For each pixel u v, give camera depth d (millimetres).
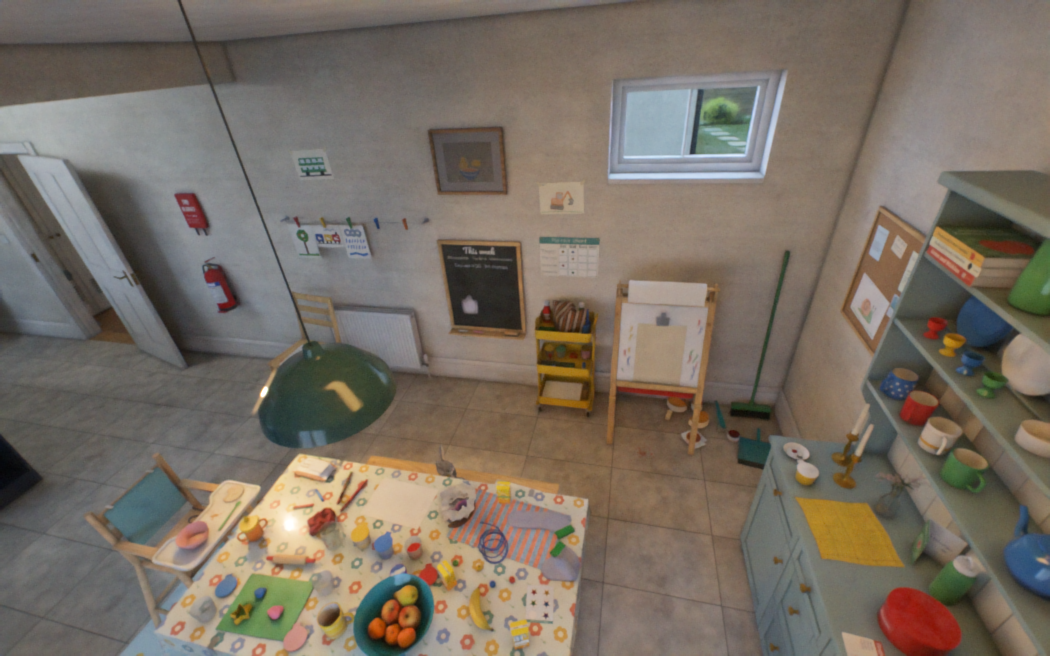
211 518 2070
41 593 2596
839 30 2206
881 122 2253
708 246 2918
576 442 3298
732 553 2524
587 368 3348
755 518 2285
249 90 3073
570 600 1657
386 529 1955
